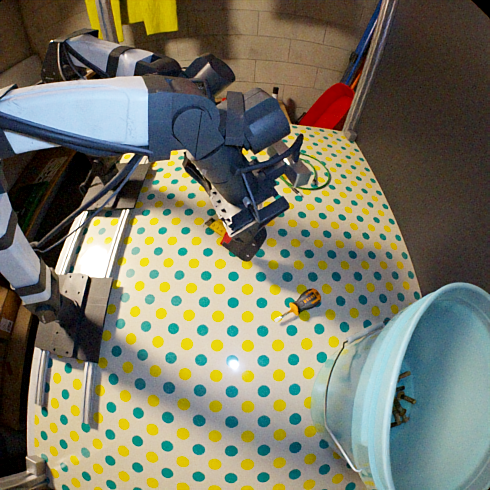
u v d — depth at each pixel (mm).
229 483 289
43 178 1145
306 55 1262
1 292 840
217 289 494
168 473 293
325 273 518
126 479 274
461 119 296
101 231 566
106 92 132
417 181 496
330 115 1516
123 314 456
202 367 410
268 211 327
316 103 1535
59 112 124
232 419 359
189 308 470
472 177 305
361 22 935
